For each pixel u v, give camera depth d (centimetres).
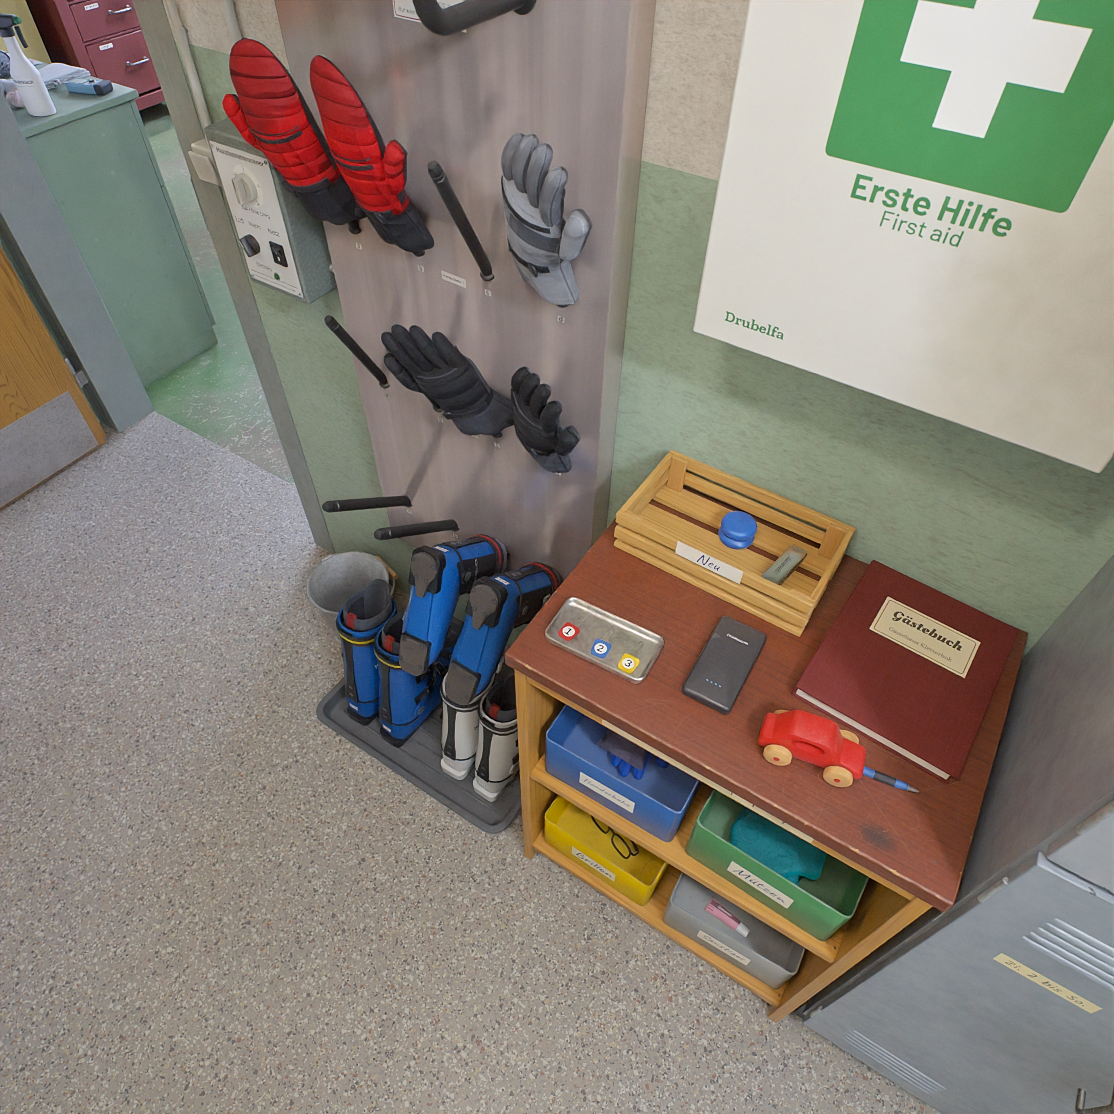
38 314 217.7
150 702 188.6
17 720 184.8
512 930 155.0
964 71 56.8
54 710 186.8
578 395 116.1
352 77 100.9
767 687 99.1
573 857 153.3
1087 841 65.3
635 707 97.0
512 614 130.8
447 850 165.5
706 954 144.2
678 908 137.7
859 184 66.0
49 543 222.9
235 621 205.2
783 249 73.5
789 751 90.1
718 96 82.9
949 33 55.8
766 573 107.9
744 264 76.7
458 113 95.5
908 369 74.3
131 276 250.7
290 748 180.9
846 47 60.0
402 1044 141.6
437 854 164.9
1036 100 55.5
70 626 203.4
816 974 120.0
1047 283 62.9
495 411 120.9
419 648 136.5
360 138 91.2
